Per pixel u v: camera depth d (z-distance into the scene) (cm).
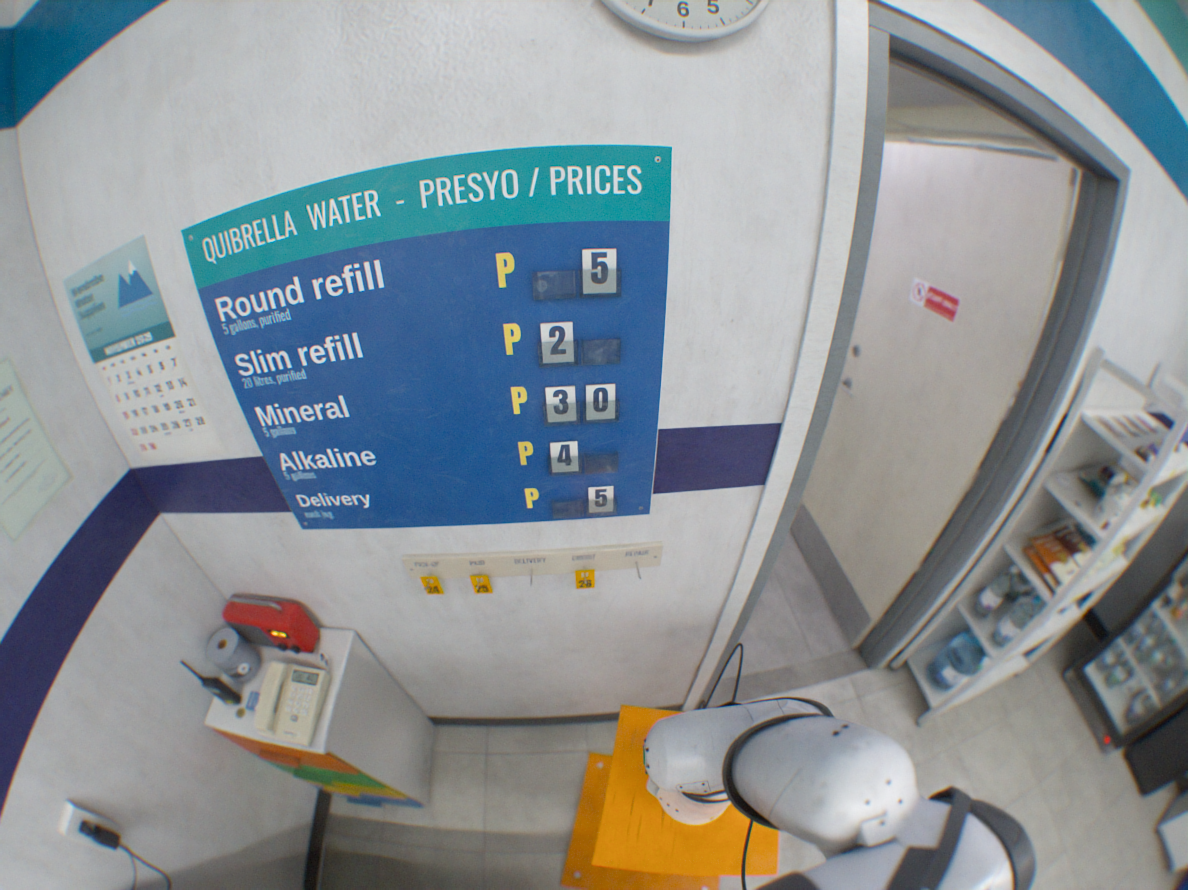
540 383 62.8
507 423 66.5
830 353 63.7
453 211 47.1
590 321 57.7
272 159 39.5
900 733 129.8
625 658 118.3
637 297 56.0
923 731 127.5
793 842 104.1
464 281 52.8
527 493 75.3
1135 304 54.5
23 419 35.6
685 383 66.0
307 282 49.7
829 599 189.9
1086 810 63.4
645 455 72.2
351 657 97.2
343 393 60.6
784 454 74.8
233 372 55.8
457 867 102.6
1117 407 73.7
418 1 30.6
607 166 45.3
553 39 36.0
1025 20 23.1
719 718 44.0
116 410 56.6
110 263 40.6
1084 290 56.9
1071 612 103.5
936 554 123.3
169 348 52.1
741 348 62.9
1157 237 40.9
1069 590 72.0
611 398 64.6
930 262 109.3
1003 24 25.4
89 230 35.9
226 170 38.6
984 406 96.4
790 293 57.7
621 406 66.2
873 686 150.6
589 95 40.7
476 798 125.4
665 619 106.5
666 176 46.3
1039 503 95.9
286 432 63.6
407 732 121.3
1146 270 47.7
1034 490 88.6
